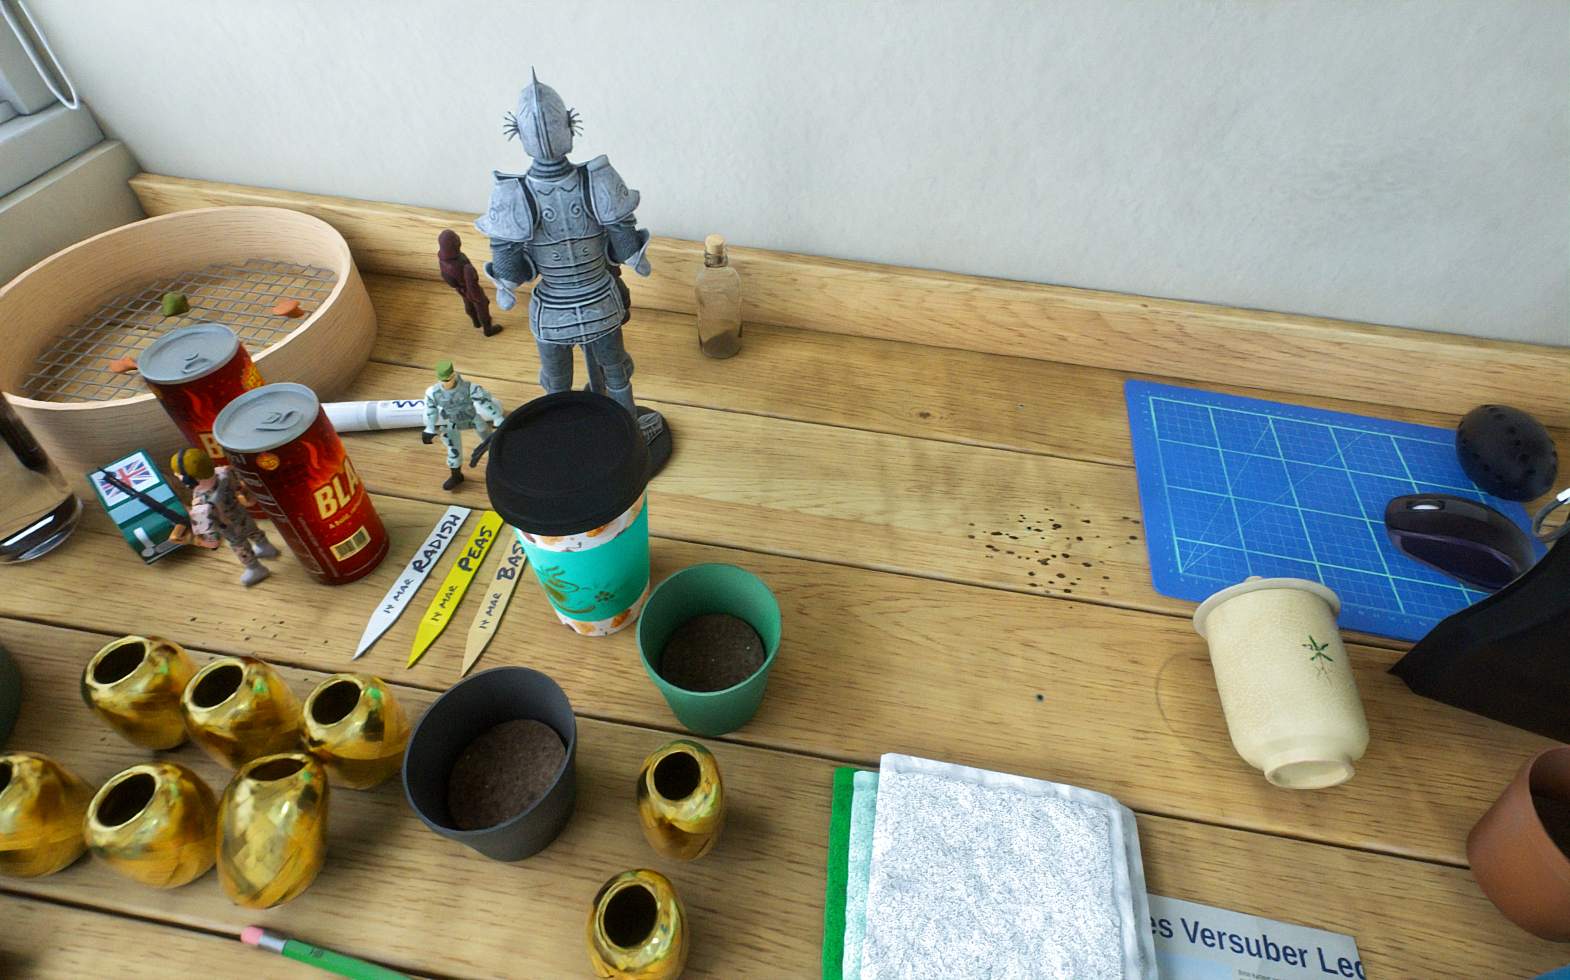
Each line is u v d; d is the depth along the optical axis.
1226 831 0.422
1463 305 0.623
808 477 0.586
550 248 0.452
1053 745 0.451
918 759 0.419
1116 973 0.355
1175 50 0.531
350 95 0.644
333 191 0.710
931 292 0.662
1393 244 0.598
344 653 0.471
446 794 0.391
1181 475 0.600
